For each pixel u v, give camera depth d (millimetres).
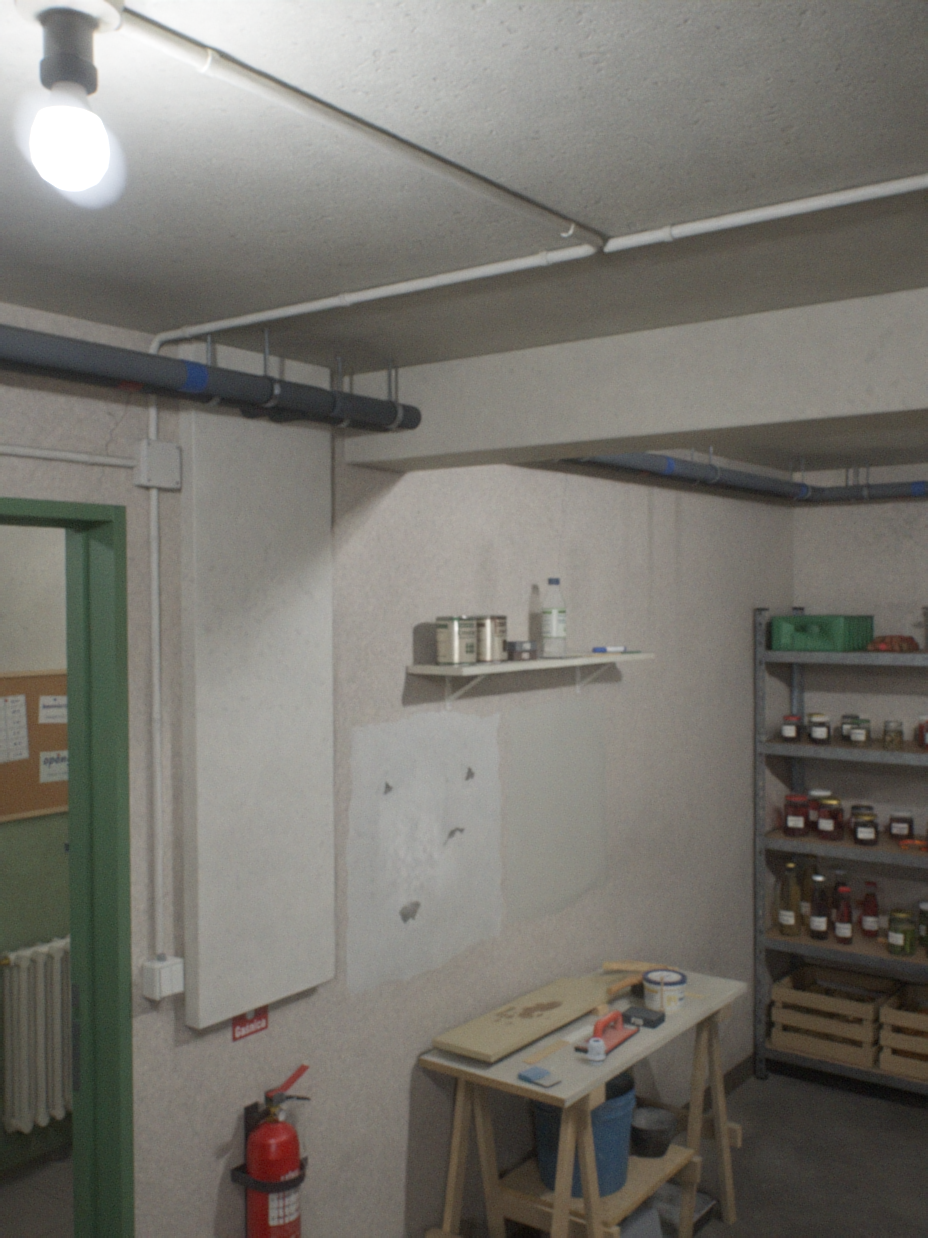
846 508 4800
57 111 974
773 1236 3480
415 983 2975
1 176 1446
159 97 1221
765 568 4703
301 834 2585
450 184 1482
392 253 1776
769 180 1474
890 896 4729
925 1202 3670
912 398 1992
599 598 3678
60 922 4071
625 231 1675
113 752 2257
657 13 1051
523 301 2067
